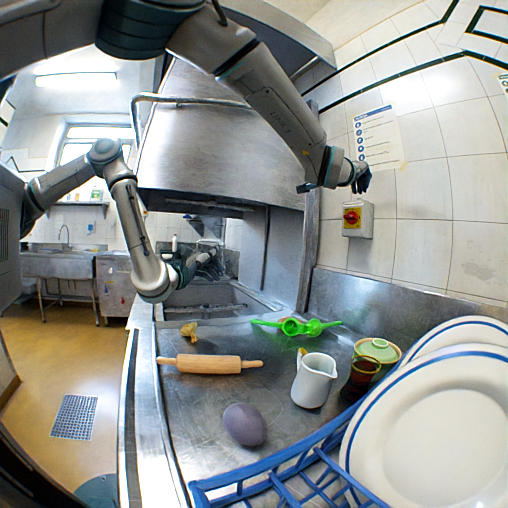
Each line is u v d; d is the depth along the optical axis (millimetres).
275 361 428
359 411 141
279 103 170
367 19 349
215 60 110
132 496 59
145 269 310
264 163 668
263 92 156
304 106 184
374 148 553
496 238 222
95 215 2046
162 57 532
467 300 271
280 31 428
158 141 472
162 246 2600
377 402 133
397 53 328
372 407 134
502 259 207
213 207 899
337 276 682
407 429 98
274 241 988
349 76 571
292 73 921
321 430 137
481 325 123
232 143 596
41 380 580
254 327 626
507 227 190
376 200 578
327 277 725
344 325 633
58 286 1722
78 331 1420
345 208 621
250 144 630
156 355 359
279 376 367
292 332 586
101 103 1512
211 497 90
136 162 451
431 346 177
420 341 194
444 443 59
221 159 587
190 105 495
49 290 1678
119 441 125
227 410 211
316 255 849
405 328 425
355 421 137
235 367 353
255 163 650
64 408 515
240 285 1205
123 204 309
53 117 1248
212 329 576
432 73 256
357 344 385
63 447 280
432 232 402
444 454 51
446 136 305
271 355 456
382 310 505
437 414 84
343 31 501
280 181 712
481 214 258
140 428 167
